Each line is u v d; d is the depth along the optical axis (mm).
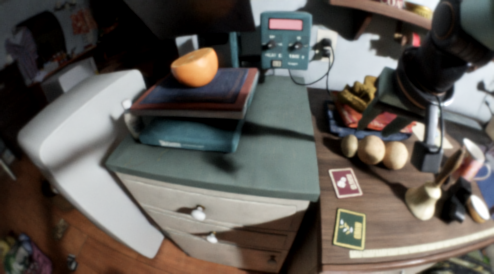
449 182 320
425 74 114
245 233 479
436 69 100
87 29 2627
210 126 395
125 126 677
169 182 369
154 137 384
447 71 95
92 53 2698
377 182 356
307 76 684
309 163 359
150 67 1712
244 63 695
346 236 280
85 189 506
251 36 620
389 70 167
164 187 396
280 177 339
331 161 411
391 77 165
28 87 1676
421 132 469
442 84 106
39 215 1026
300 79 650
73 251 868
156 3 302
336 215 313
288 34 419
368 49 556
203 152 396
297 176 338
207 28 392
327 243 278
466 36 57
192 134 379
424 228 258
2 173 1388
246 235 489
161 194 418
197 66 338
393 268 231
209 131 383
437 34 81
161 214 512
